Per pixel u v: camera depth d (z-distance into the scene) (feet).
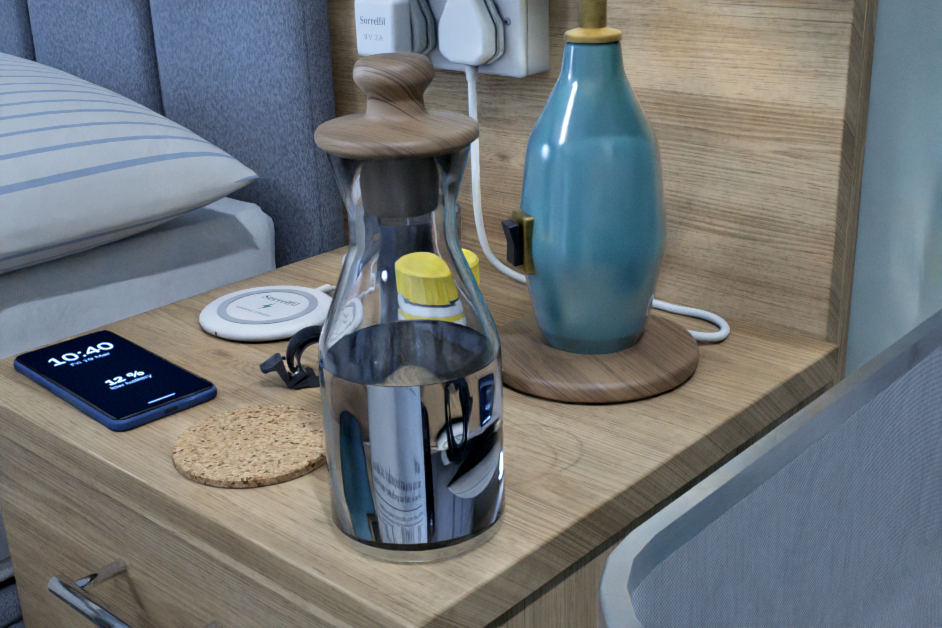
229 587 2.022
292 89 3.288
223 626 2.079
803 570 1.528
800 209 2.494
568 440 2.131
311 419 2.204
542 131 2.233
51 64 4.126
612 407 2.255
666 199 2.719
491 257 2.936
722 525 1.323
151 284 3.152
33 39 4.198
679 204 2.698
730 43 2.491
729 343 2.535
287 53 3.253
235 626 2.049
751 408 2.258
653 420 2.196
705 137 2.600
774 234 2.554
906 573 1.822
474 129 1.624
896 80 2.393
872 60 2.406
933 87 2.346
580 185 2.189
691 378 2.369
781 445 1.397
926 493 1.839
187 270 3.228
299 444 2.108
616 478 1.993
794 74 2.413
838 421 1.514
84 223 2.795
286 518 1.904
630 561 1.164
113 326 2.757
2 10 4.275
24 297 2.881
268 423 2.194
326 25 3.248
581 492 1.952
